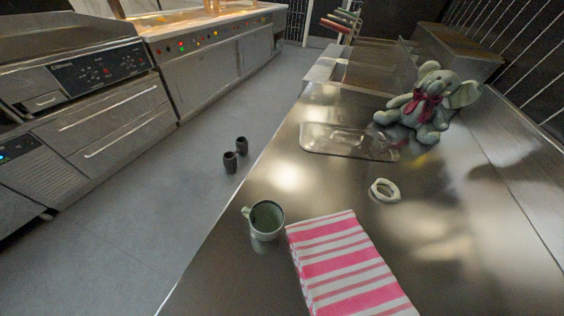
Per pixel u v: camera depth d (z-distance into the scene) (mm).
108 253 1103
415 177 491
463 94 575
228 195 1438
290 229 349
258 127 2108
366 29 1477
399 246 358
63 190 1195
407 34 1401
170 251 1129
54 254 1083
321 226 362
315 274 303
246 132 2029
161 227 1231
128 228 1214
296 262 321
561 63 474
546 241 375
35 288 967
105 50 1174
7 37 1163
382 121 639
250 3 3405
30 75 924
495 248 365
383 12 1371
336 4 3985
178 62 1684
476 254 355
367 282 302
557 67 480
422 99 615
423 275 324
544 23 553
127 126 1443
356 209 411
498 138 552
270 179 459
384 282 300
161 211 1312
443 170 516
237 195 421
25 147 976
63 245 1120
